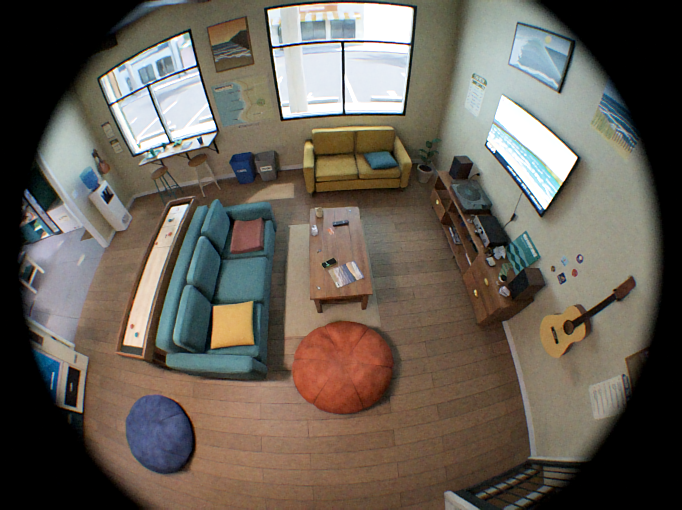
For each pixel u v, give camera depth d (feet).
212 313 6.569
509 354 6.856
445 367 6.848
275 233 10.186
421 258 9.300
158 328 5.187
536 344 5.690
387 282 8.723
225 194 11.913
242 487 4.661
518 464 4.465
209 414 5.980
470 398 6.176
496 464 4.717
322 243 7.957
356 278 7.155
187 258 6.542
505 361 6.732
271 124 10.589
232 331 5.924
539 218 5.550
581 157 3.593
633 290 2.436
